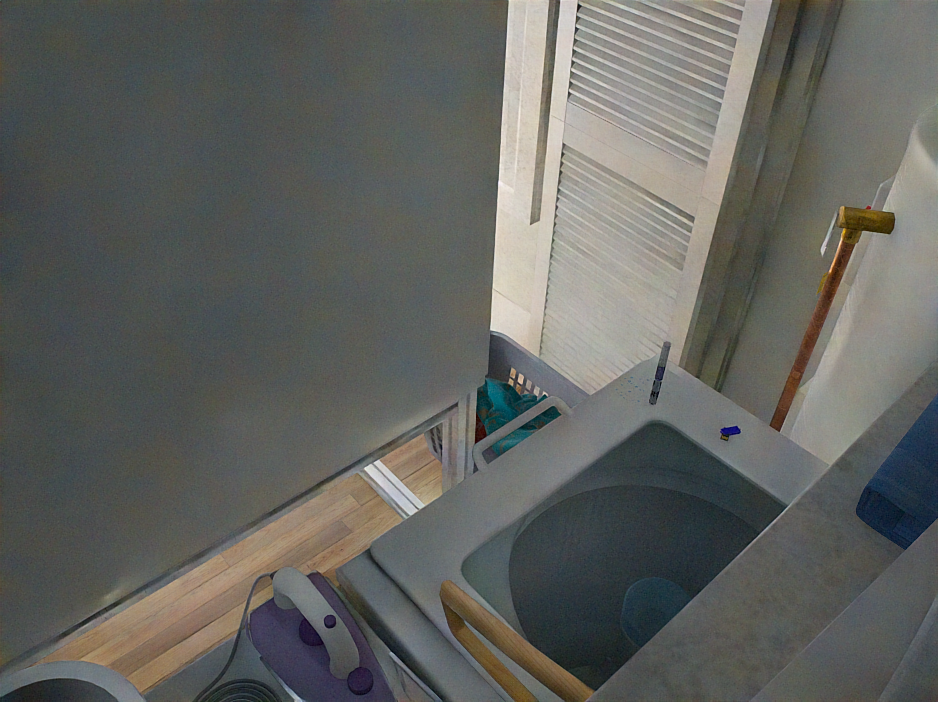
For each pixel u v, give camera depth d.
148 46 0.779
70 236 0.826
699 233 1.740
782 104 1.607
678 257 1.827
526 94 2.040
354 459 1.380
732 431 1.222
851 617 0.204
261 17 0.843
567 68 1.870
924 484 0.319
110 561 1.106
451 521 1.088
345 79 0.956
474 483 1.140
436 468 2.376
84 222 0.829
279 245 1.021
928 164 1.028
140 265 0.901
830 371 1.313
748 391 2.072
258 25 0.845
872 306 1.176
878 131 1.528
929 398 0.392
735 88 1.521
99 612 1.177
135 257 0.891
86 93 0.762
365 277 1.157
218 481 1.171
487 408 2.297
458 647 0.951
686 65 1.605
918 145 1.064
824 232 1.712
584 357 2.270
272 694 0.916
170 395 1.027
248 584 2.058
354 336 1.207
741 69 1.493
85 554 1.068
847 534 0.328
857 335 1.220
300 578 0.874
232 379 1.086
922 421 0.346
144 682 1.845
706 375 2.095
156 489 1.096
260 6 0.835
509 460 1.174
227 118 0.879
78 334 0.892
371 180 1.068
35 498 0.966
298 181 0.989
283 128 0.934
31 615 1.058
